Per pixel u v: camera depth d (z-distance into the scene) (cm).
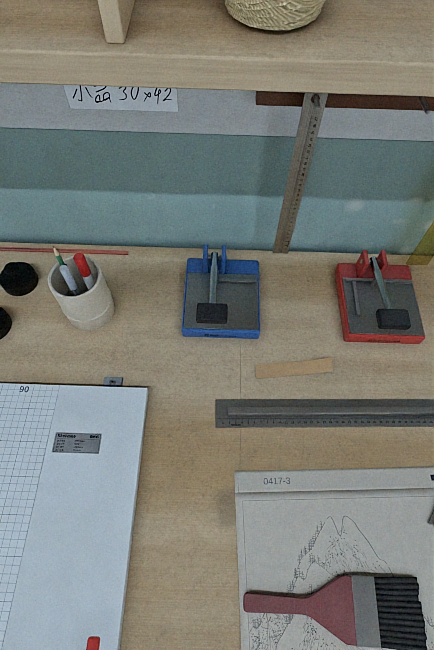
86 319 70.6
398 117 58.6
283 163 65.8
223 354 72.2
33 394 66.4
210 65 26.5
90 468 61.2
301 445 65.0
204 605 55.0
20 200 74.5
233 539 58.7
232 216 76.5
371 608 54.1
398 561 57.7
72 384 69.2
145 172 68.2
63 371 70.3
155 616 54.3
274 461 63.8
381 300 73.9
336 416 67.0
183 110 58.6
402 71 26.5
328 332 74.6
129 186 70.9
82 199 73.8
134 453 62.3
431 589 56.2
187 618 54.3
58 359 71.3
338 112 58.2
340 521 60.0
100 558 55.8
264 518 60.0
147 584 56.0
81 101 57.7
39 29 27.2
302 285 79.3
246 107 57.9
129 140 62.9
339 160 65.1
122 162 66.5
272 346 73.1
